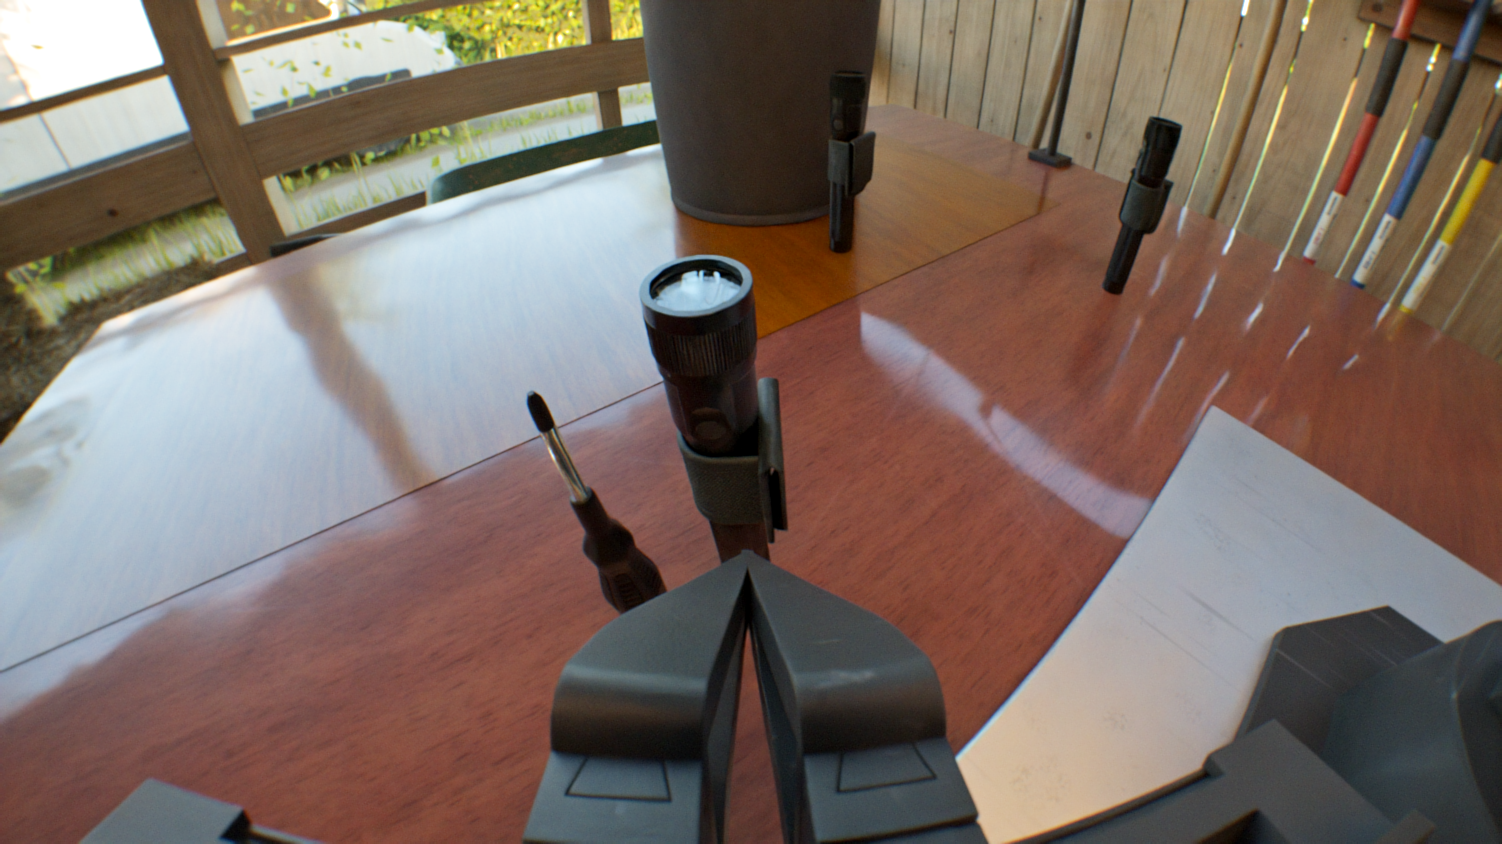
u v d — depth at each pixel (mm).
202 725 111
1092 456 313
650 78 522
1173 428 333
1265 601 200
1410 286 810
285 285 421
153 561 159
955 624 222
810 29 450
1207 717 158
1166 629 196
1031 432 331
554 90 1250
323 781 115
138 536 166
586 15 1242
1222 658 180
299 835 96
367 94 916
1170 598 210
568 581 224
